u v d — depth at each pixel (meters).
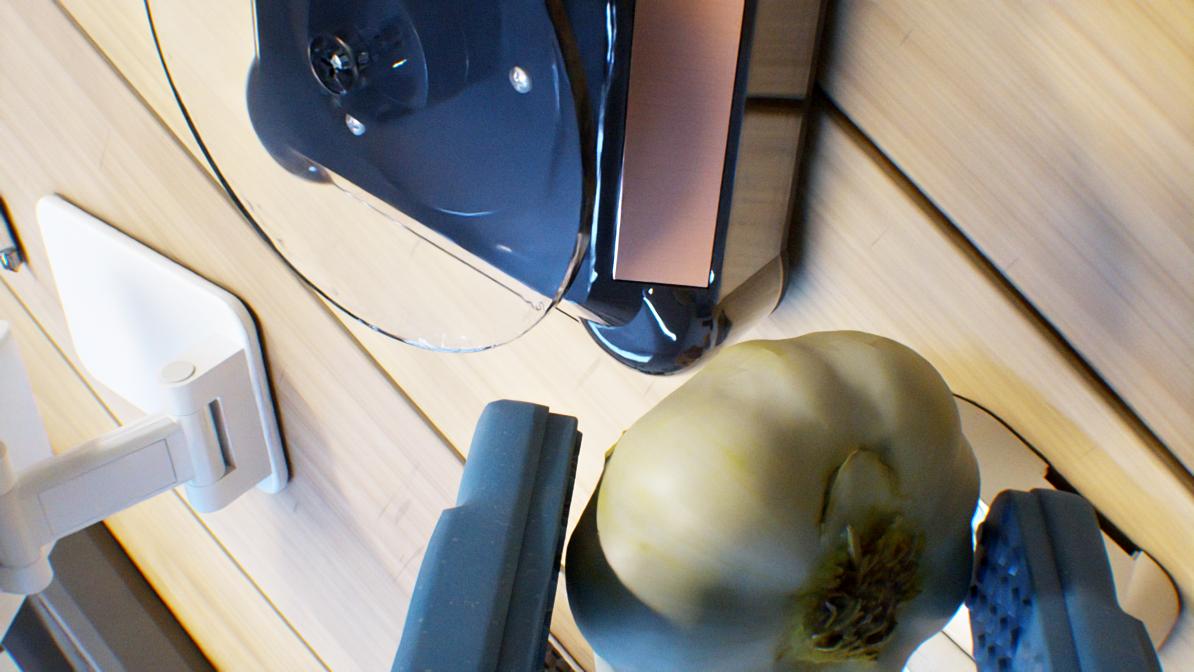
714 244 0.230
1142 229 0.206
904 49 0.219
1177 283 0.207
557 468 0.156
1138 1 0.190
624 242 0.230
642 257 0.232
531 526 0.147
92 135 0.409
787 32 0.212
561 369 0.316
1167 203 0.202
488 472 0.153
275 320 0.389
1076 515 0.160
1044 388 0.233
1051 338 0.228
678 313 0.236
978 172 0.221
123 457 0.384
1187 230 0.201
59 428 0.545
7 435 0.387
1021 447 0.239
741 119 0.214
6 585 0.385
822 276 0.253
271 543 0.462
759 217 0.234
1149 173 0.201
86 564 0.549
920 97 0.222
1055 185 0.213
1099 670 0.138
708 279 0.235
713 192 0.223
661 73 0.210
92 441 0.383
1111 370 0.222
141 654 0.544
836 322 0.256
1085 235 0.214
